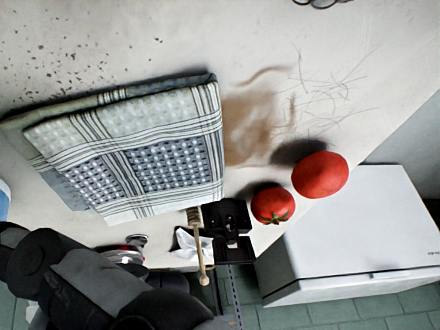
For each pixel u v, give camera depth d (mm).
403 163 2078
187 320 80
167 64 205
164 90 214
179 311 82
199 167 284
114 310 88
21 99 217
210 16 178
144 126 231
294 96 244
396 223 1758
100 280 97
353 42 203
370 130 295
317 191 298
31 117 220
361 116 274
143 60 200
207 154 268
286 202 351
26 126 224
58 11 166
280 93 239
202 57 203
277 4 176
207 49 198
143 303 84
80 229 432
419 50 214
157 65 205
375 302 2155
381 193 1861
